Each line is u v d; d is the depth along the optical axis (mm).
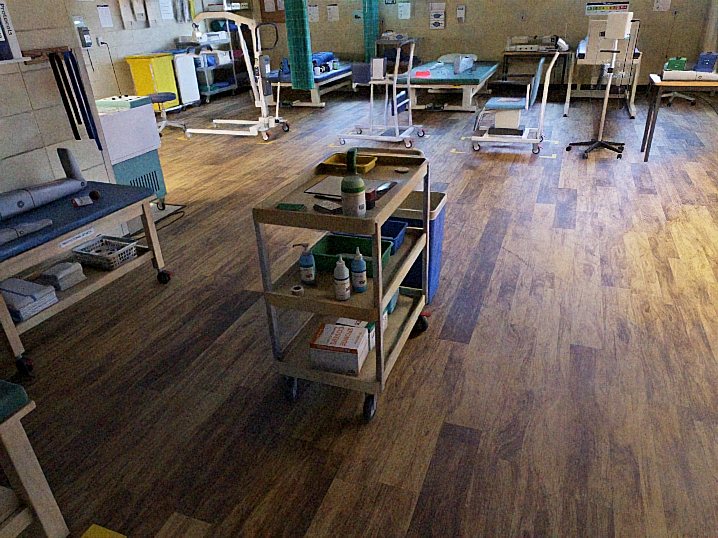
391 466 1908
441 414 2133
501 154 5511
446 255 3432
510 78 9044
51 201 2838
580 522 1676
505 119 5578
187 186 4976
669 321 2655
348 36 9702
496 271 3207
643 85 8396
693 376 2276
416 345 2562
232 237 3842
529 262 3295
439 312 2819
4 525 1522
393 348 2261
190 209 4409
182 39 8742
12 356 2619
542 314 2760
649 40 8110
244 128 7186
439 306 2874
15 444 1490
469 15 8839
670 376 2283
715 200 4100
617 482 1806
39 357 2602
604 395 2193
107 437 2096
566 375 2317
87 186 3080
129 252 3135
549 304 2845
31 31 2882
